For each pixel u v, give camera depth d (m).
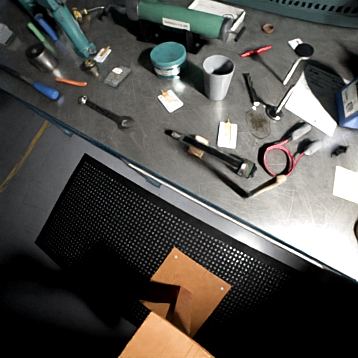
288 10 0.483
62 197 1.366
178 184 0.386
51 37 0.571
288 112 0.406
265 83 0.434
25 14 0.634
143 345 0.448
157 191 1.311
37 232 1.316
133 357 0.442
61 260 1.230
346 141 0.373
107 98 0.467
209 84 0.376
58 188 1.398
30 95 0.514
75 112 0.468
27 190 1.428
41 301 1.169
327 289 1.016
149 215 1.262
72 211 1.323
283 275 1.067
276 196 0.359
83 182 1.386
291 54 0.455
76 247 1.247
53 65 0.525
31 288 1.201
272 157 0.381
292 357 0.945
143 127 0.429
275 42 0.472
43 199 1.387
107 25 0.569
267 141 0.391
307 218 0.340
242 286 1.088
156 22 0.440
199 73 0.459
